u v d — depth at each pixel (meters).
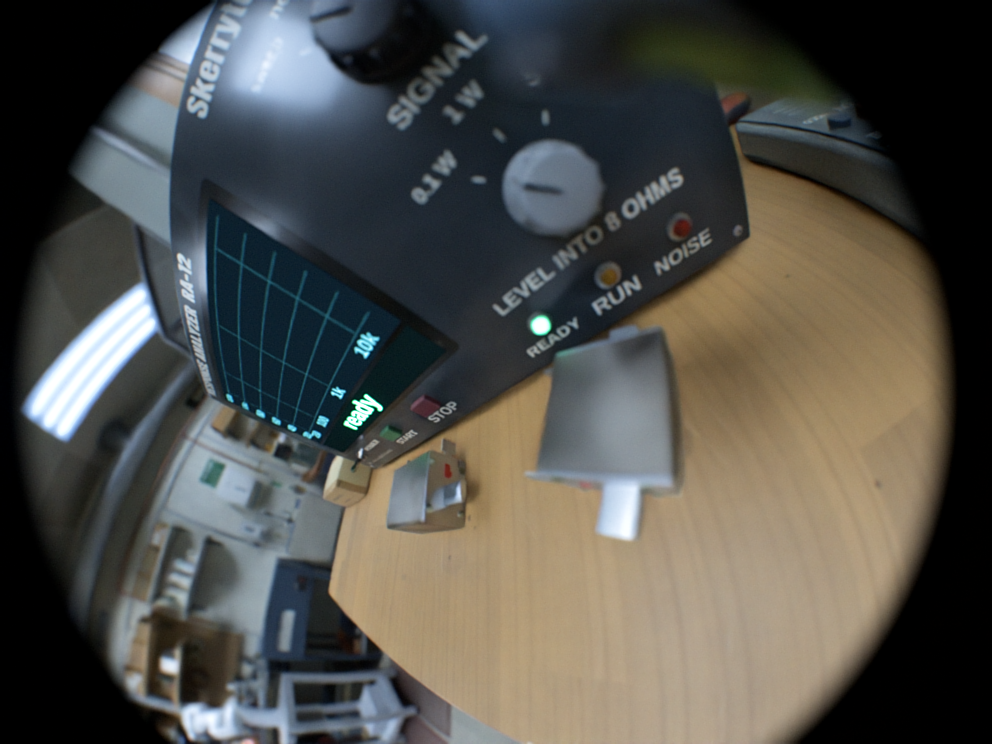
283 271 0.074
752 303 0.058
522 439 0.124
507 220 0.067
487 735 0.458
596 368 0.074
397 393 0.140
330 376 0.127
